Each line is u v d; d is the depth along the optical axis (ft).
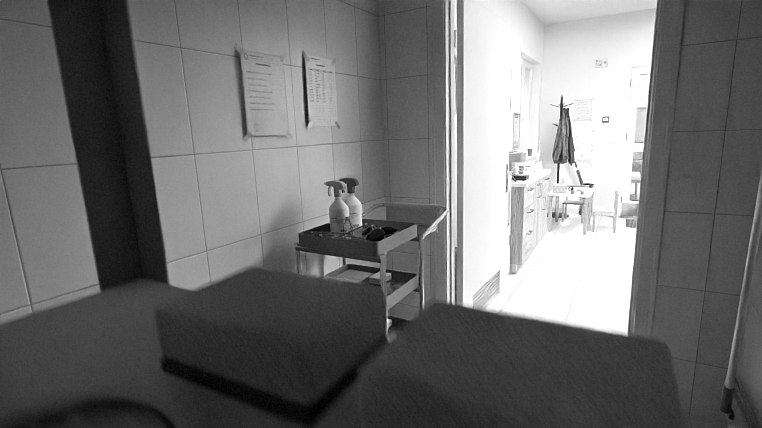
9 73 3.119
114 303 0.946
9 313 3.221
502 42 8.932
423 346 0.479
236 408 0.563
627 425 0.342
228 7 4.726
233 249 5.030
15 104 3.162
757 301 5.071
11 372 0.676
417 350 0.471
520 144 19.128
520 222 12.421
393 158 7.831
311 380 0.512
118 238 1.067
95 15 0.986
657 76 5.534
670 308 5.986
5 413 0.452
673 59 5.405
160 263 1.075
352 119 6.964
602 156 19.979
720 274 5.610
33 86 3.249
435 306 0.586
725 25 5.105
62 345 0.759
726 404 4.917
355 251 5.099
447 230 7.600
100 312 0.899
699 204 5.580
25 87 3.207
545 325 0.518
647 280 6.051
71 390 0.620
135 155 1.038
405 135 7.611
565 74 20.112
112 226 1.053
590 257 14.163
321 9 6.095
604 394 0.382
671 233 5.805
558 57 20.125
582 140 20.283
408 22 7.168
